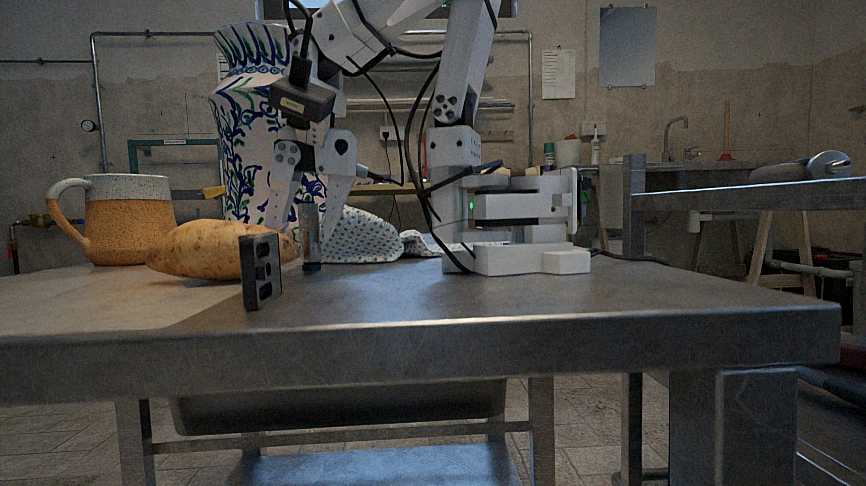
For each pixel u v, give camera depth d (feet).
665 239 9.072
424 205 1.060
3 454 4.037
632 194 2.626
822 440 1.619
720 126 8.917
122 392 0.622
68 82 8.302
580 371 0.649
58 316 0.758
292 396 1.935
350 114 8.574
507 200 1.033
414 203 8.780
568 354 0.646
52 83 8.292
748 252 9.174
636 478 2.786
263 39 1.590
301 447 3.953
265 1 8.797
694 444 0.726
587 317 0.644
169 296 0.916
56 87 8.301
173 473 3.628
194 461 3.791
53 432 4.410
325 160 1.173
